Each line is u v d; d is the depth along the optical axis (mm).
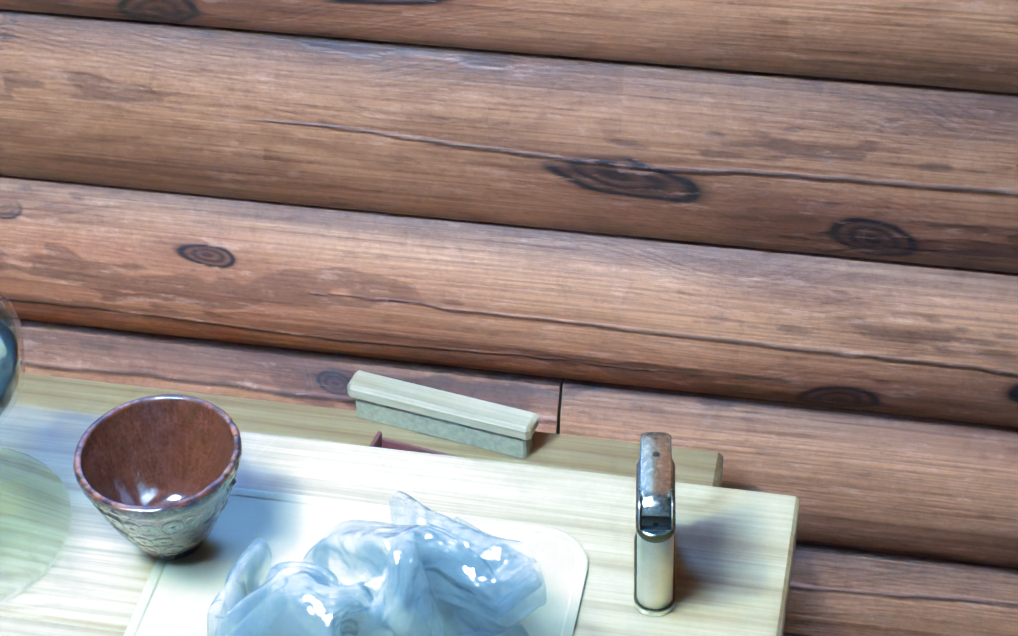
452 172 1583
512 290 1646
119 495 1182
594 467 1655
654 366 1666
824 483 1711
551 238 1633
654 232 1604
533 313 1651
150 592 1170
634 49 1493
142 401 1185
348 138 1582
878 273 1592
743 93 1509
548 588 1162
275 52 1565
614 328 1645
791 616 1811
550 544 1185
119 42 1586
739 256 1609
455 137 1563
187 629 1149
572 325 1651
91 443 1169
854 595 1791
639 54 1501
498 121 1551
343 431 1695
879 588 1785
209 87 1583
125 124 1615
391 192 1613
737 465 1720
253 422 1706
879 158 1508
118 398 1732
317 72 1562
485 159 1570
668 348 1647
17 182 1705
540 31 1494
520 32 1499
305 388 1765
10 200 1707
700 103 1516
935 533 1722
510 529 1195
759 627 1138
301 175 1616
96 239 1701
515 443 1655
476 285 1650
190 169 1637
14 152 1662
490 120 1552
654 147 1537
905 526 1722
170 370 1783
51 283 1733
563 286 1637
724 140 1525
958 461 1681
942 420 1684
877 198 1527
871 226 1549
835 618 1804
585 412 1731
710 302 1619
